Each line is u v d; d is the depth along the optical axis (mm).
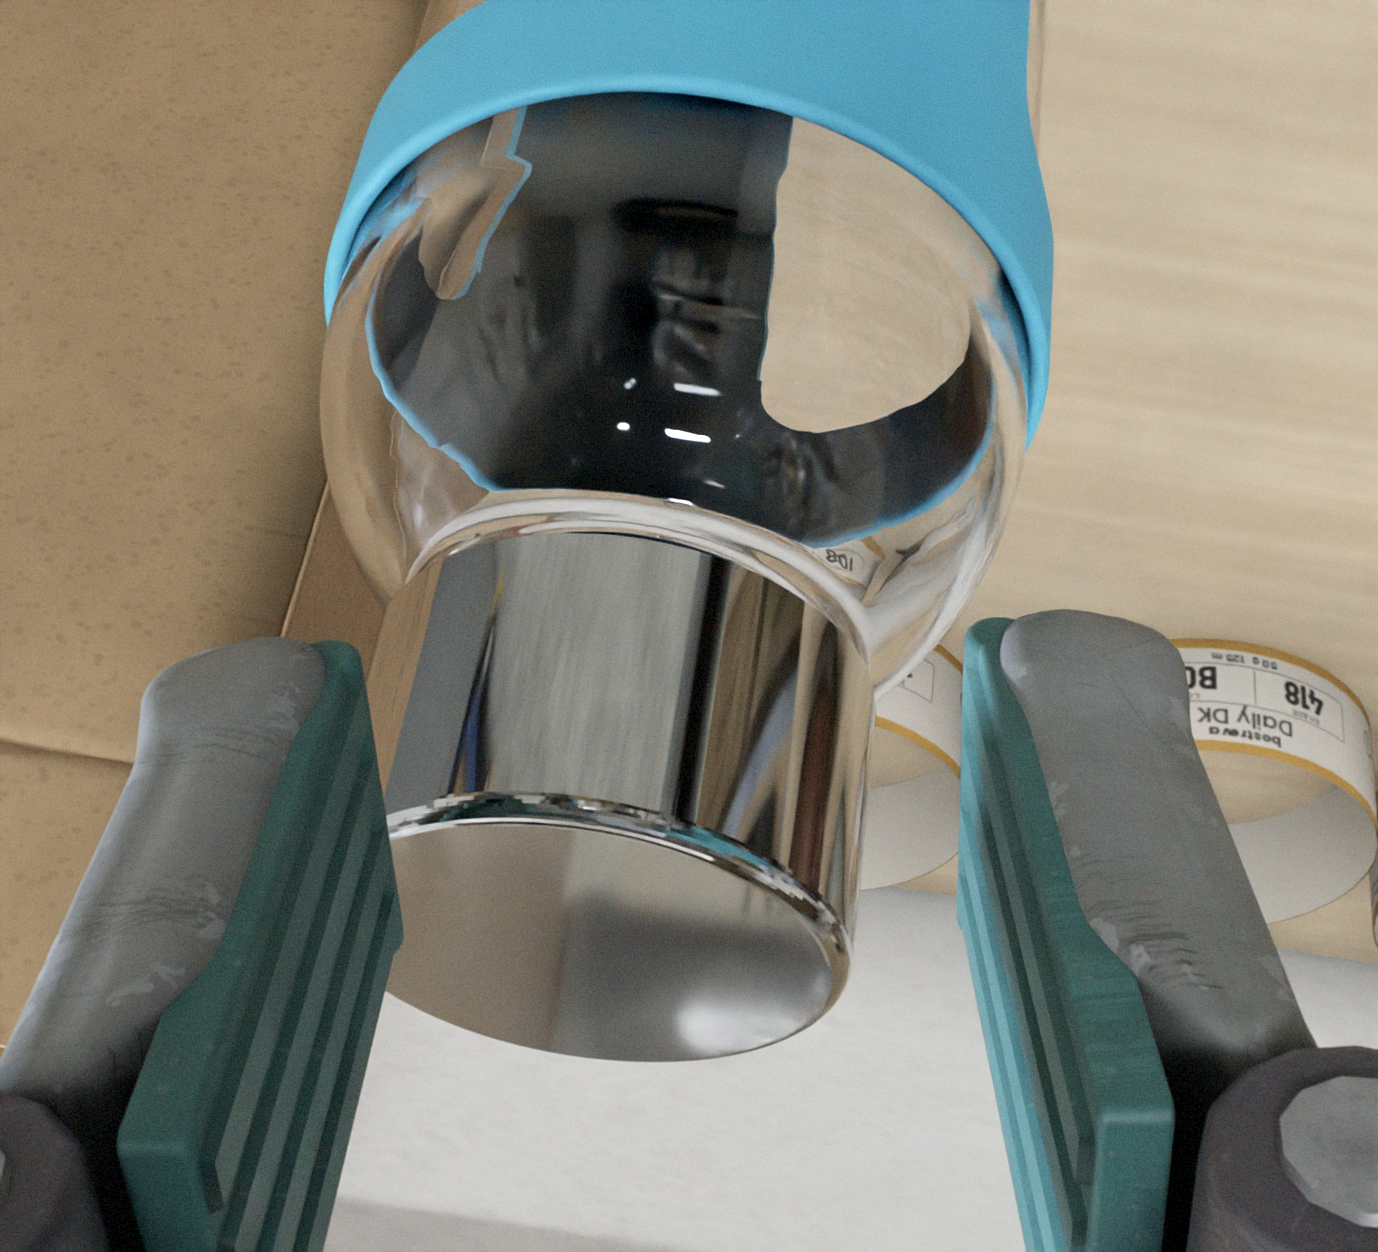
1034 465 478
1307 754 510
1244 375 445
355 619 344
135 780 119
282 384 253
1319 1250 85
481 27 179
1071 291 431
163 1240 97
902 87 174
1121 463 474
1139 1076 95
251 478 244
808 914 150
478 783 145
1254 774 573
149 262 260
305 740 121
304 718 123
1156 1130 93
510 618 153
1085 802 112
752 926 152
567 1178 593
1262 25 371
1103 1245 97
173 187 268
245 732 120
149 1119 95
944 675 538
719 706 150
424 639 157
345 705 127
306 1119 113
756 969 158
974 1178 606
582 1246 583
